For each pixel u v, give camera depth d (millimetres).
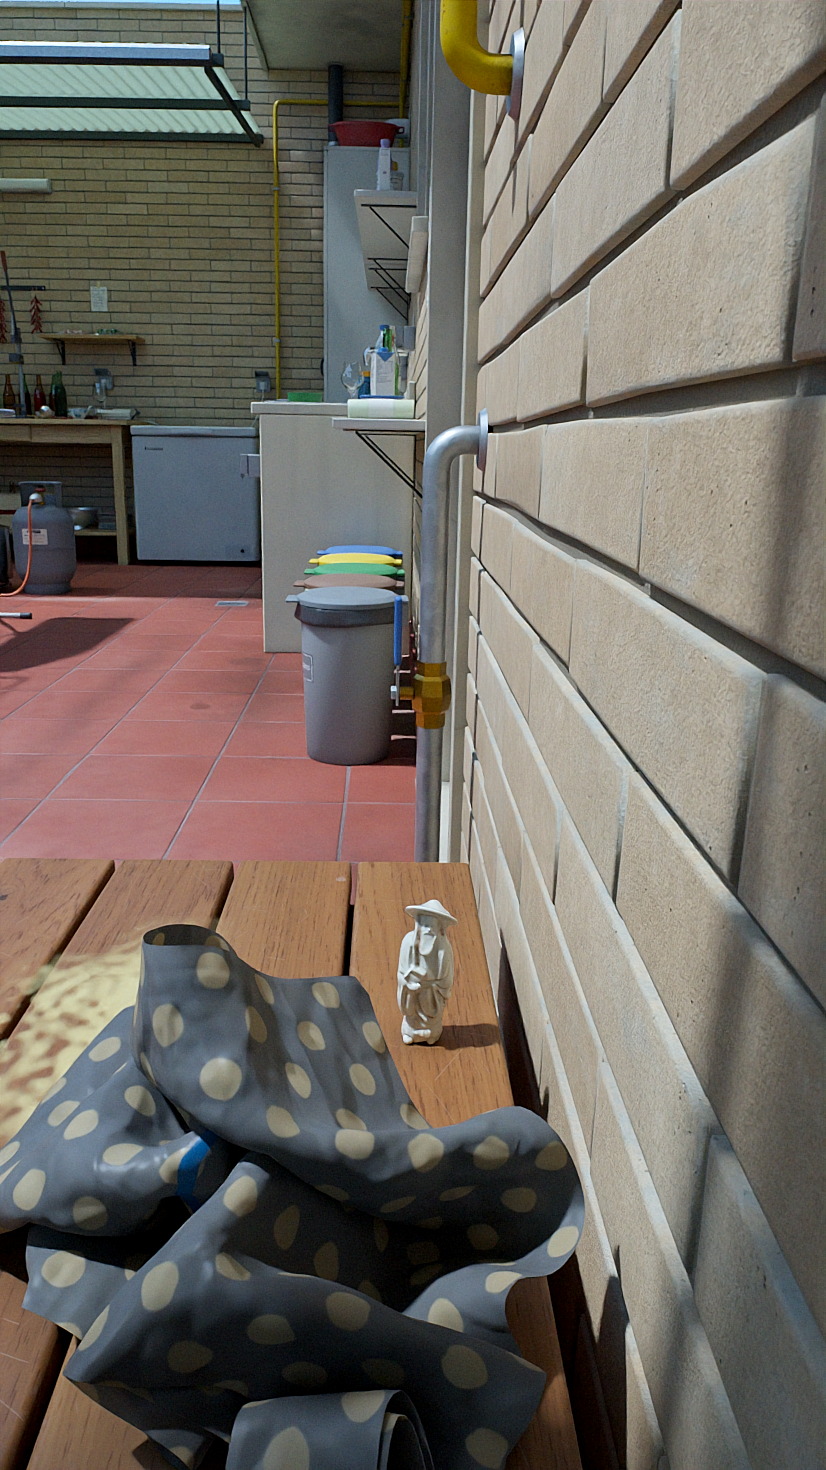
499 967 798
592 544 458
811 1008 221
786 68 231
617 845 397
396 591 2712
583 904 463
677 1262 316
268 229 6321
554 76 585
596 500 450
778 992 233
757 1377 238
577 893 477
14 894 693
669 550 327
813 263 217
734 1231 256
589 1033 450
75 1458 306
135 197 6248
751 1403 241
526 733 664
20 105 5241
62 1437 313
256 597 5121
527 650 660
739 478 262
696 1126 292
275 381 6573
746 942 255
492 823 867
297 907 684
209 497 6194
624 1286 370
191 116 5727
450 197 2032
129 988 577
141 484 6162
